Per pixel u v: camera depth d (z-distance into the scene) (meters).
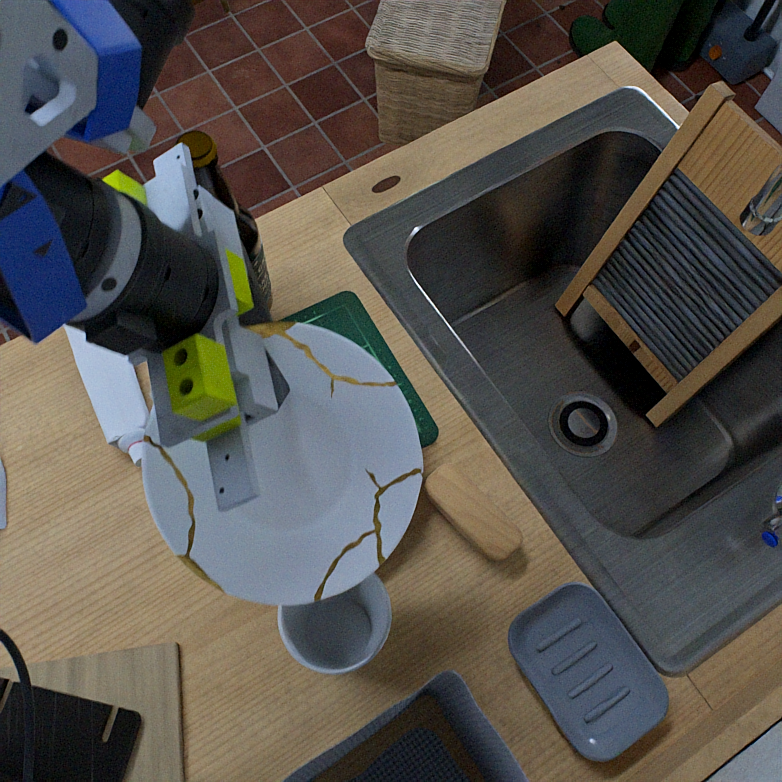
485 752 0.530
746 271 0.816
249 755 0.613
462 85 1.773
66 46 0.236
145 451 0.419
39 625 0.651
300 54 2.154
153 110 2.066
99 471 0.706
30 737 0.458
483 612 0.660
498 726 0.624
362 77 2.123
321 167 1.996
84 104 0.254
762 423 0.927
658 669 0.641
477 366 0.751
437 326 0.768
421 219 0.820
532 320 1.060
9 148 0.231
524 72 2.139
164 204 0.394
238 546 0.431
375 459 0.468
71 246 0.292
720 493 0.706
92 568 0.671
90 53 0.247
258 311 0.446
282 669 0.640
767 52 2.048
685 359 0.923
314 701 0.630
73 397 0.735
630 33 1.965
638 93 0.893
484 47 1.754
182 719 0.623
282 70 2.129
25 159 0.239
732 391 0.953
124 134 0.294
